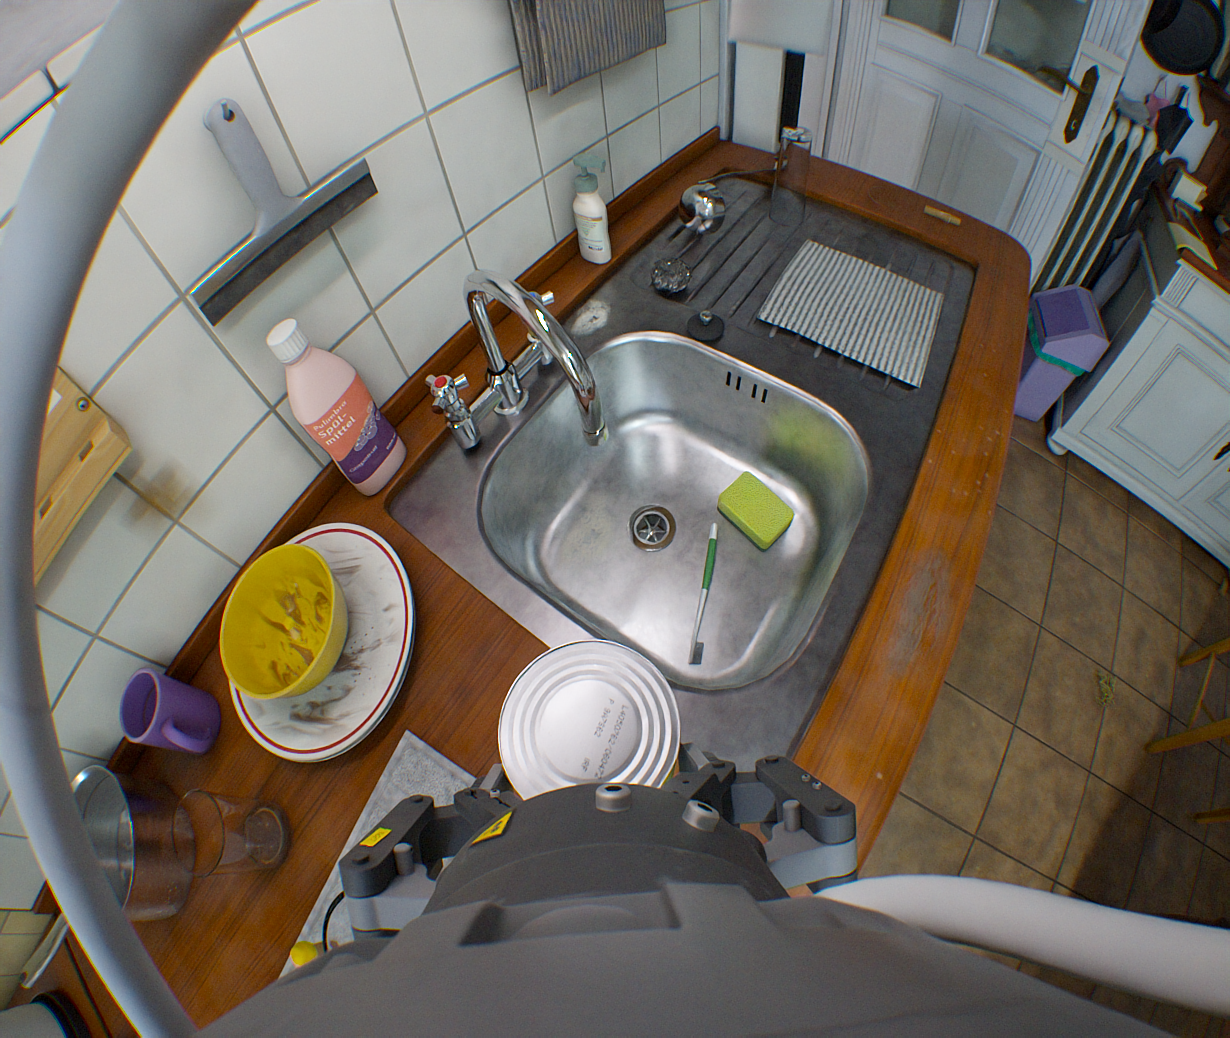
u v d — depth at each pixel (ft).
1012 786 3.456
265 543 1.661
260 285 1.252
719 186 2.808
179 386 1.157
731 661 1.997
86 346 0.858
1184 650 3.605
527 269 2.255
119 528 1.125
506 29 1.436
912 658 1.374
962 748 3.709
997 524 4.679
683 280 2.256
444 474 1.924
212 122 0.829
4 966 0.743
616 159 2.349
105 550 1.098
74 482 0.867
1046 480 4.854
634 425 2.582
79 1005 0.824
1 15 0.305
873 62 3.911
